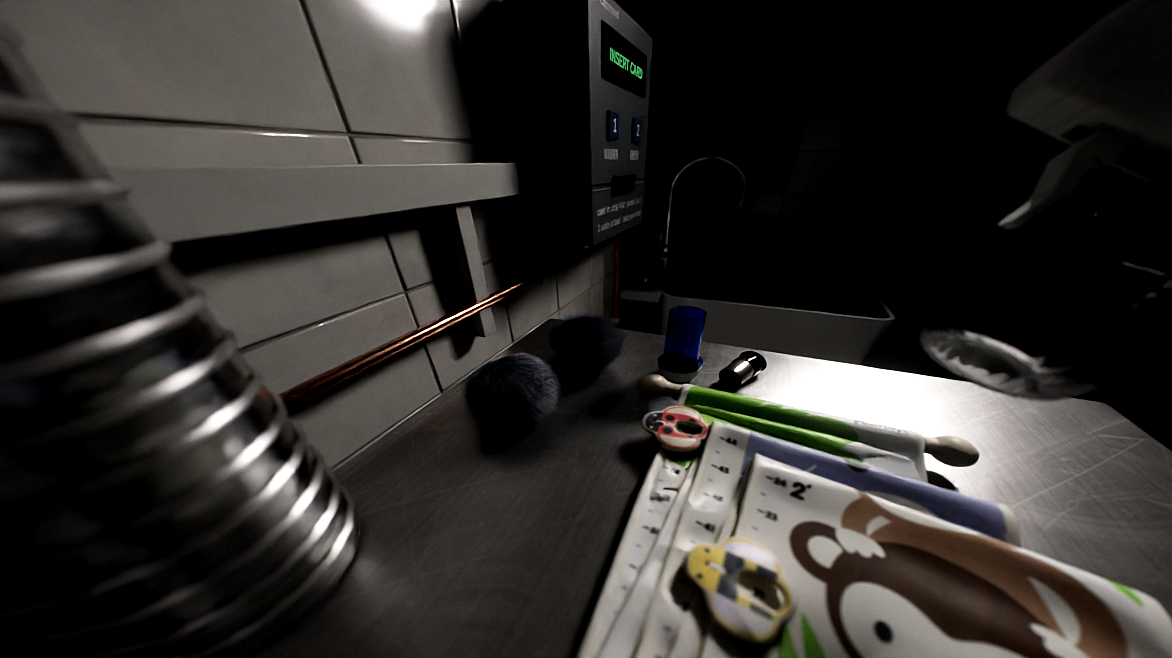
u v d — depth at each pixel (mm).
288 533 161
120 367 105
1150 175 163
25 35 153
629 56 455
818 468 234
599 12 371
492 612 178
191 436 122
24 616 115
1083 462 255
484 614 177
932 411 310
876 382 352
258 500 145
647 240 1121
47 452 96
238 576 145
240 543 143
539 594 185
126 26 175
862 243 1331
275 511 155
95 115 173
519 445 284
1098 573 188
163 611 132
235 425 137
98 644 132
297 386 259
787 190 1332
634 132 524
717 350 419
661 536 201
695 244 1573
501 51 399
